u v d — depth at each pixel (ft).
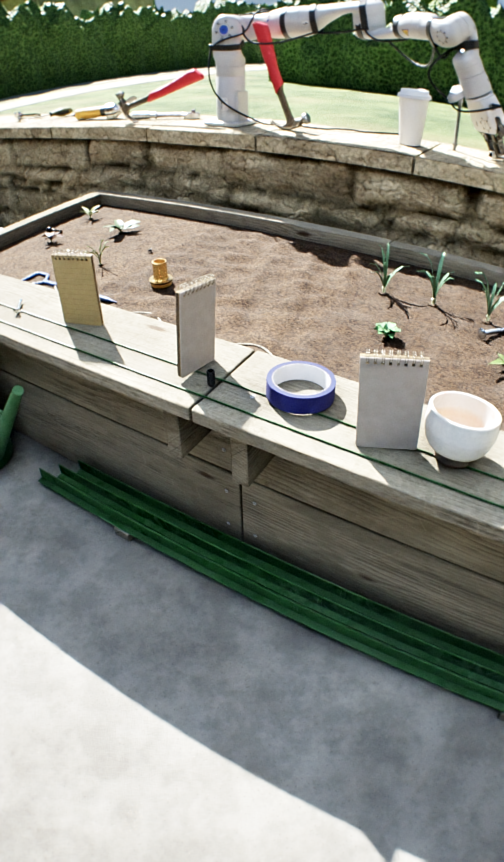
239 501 3.205
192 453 3.175
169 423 2.624
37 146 6.204
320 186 4.711
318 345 3.185
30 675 2.708
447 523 2.451
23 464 4.055
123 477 3.779
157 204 5.164
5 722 2.474
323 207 4.803
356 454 2.127
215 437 2.981
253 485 3.047
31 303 3.178
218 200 5.313
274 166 4.771
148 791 2.260
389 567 2.837
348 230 4.841
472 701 2.621
